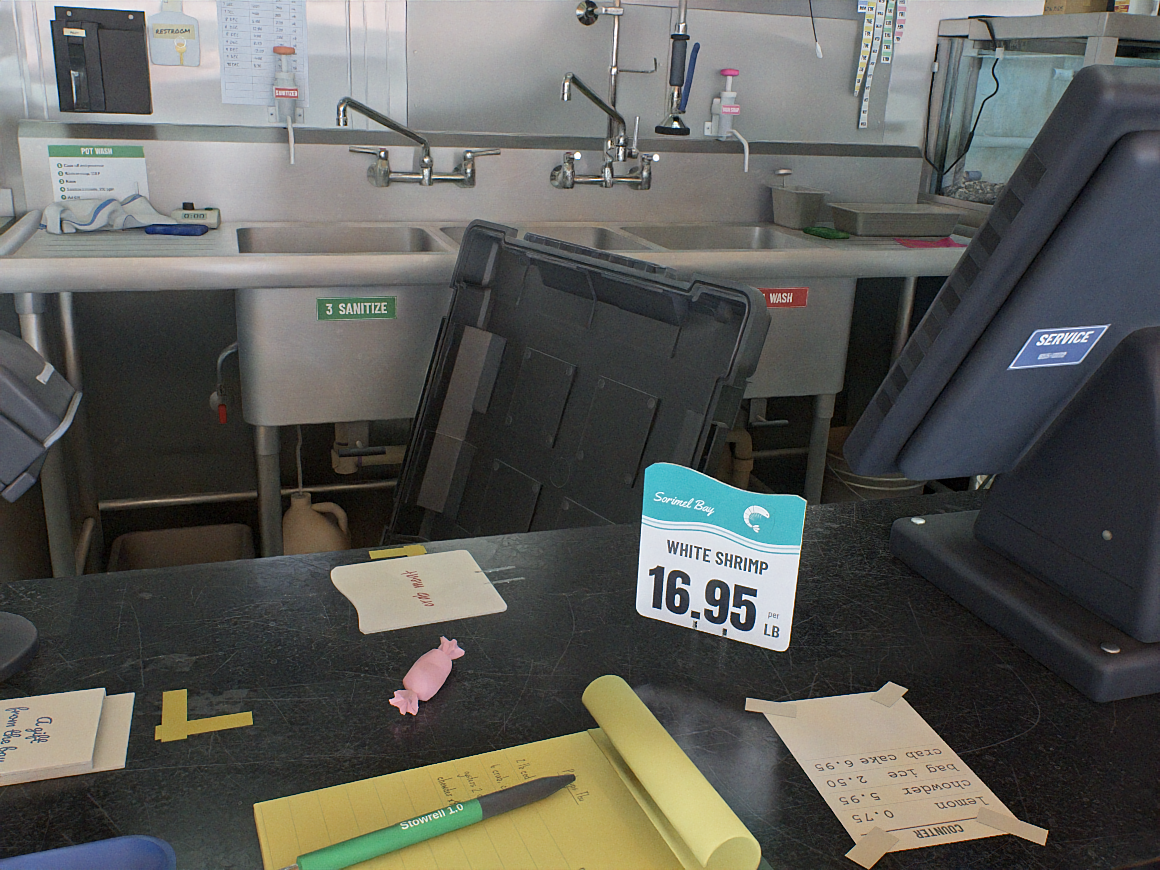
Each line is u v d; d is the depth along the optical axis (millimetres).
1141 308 571
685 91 2221
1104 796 516
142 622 633
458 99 2506
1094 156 499
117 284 1787
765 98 2752
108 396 2471
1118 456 599
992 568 688
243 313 1927
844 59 2787
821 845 473
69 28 2129
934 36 2849
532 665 606
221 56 2315
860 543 789
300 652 608
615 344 1572
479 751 527
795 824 486
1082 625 619
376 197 2461
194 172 2320
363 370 2015
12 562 2127
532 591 693
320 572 705
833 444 2856
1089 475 620
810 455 2459
